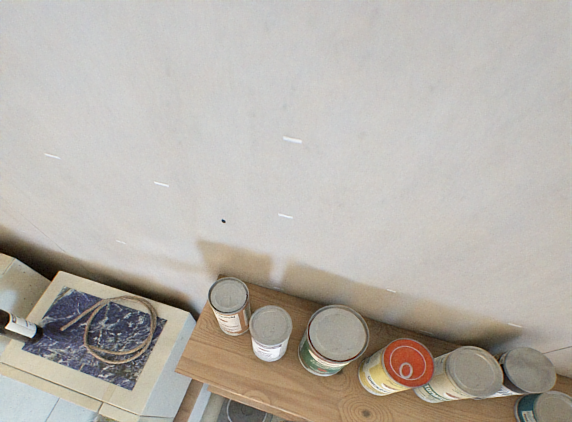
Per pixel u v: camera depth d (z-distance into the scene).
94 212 0.523
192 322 0.770
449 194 0.262
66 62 0.270
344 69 0.203
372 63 0.195
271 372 0.506
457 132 0.215
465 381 0.386
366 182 0.279
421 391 0.469
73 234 0.654
